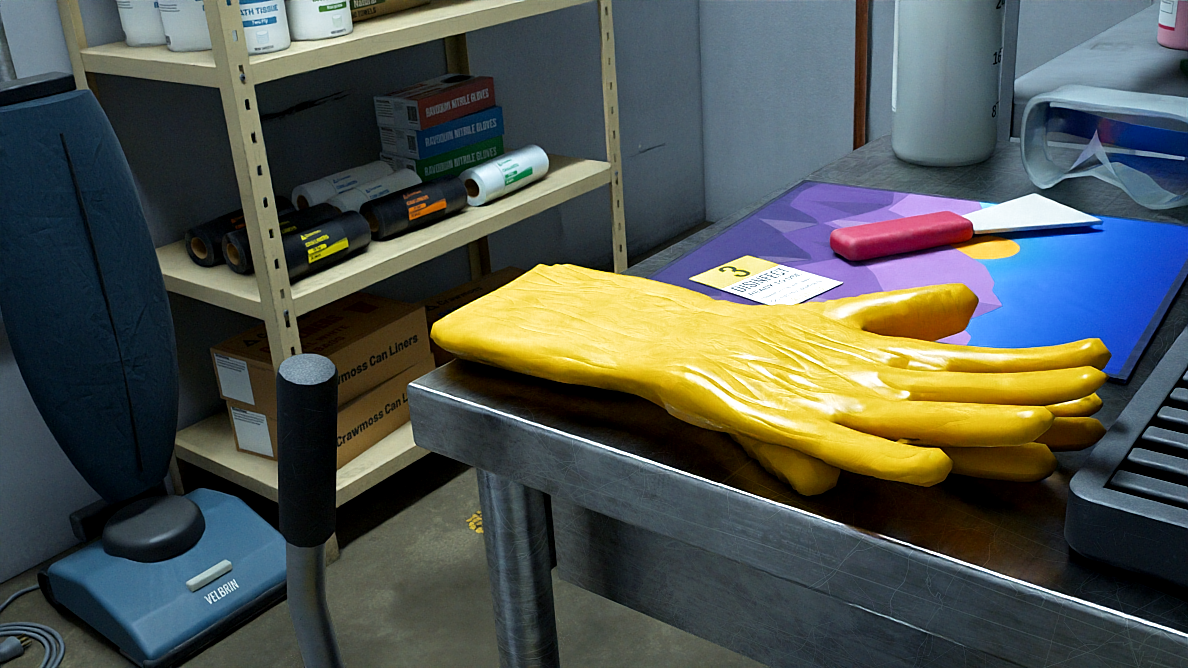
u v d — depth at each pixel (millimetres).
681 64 3437
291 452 584
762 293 727
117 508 2033
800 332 572
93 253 1777
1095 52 1243
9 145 1673
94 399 1843
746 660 1783
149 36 1978
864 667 619
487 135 2542
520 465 613
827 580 510
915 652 594
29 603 2041
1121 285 704
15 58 1936
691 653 1806
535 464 605
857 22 3079
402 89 2482
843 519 499
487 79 2530
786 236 823
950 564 468
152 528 1953
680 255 811
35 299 1741
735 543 536
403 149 2449
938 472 444
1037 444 494
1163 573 439
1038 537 478
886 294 582
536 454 602
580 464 583
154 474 1981
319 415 574
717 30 3438
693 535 552
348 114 2508
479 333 634
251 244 1858
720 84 3498
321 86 2438
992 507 500
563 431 588
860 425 502
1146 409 508
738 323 583
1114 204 850
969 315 573
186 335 2303
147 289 1879
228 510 2060
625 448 568
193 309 2304
